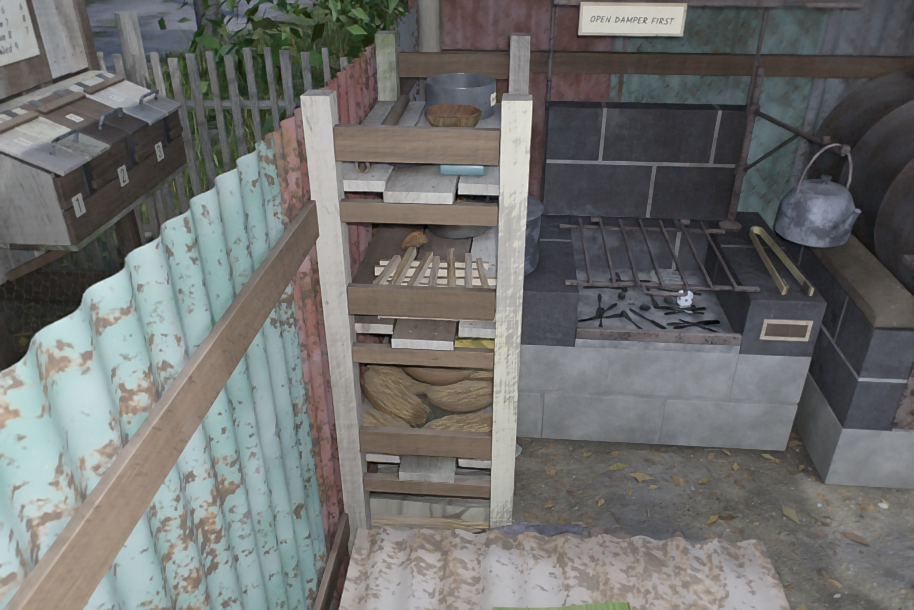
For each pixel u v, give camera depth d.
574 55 2.659
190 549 0.894
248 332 1.011
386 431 1.580
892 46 2.603
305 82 2.923
